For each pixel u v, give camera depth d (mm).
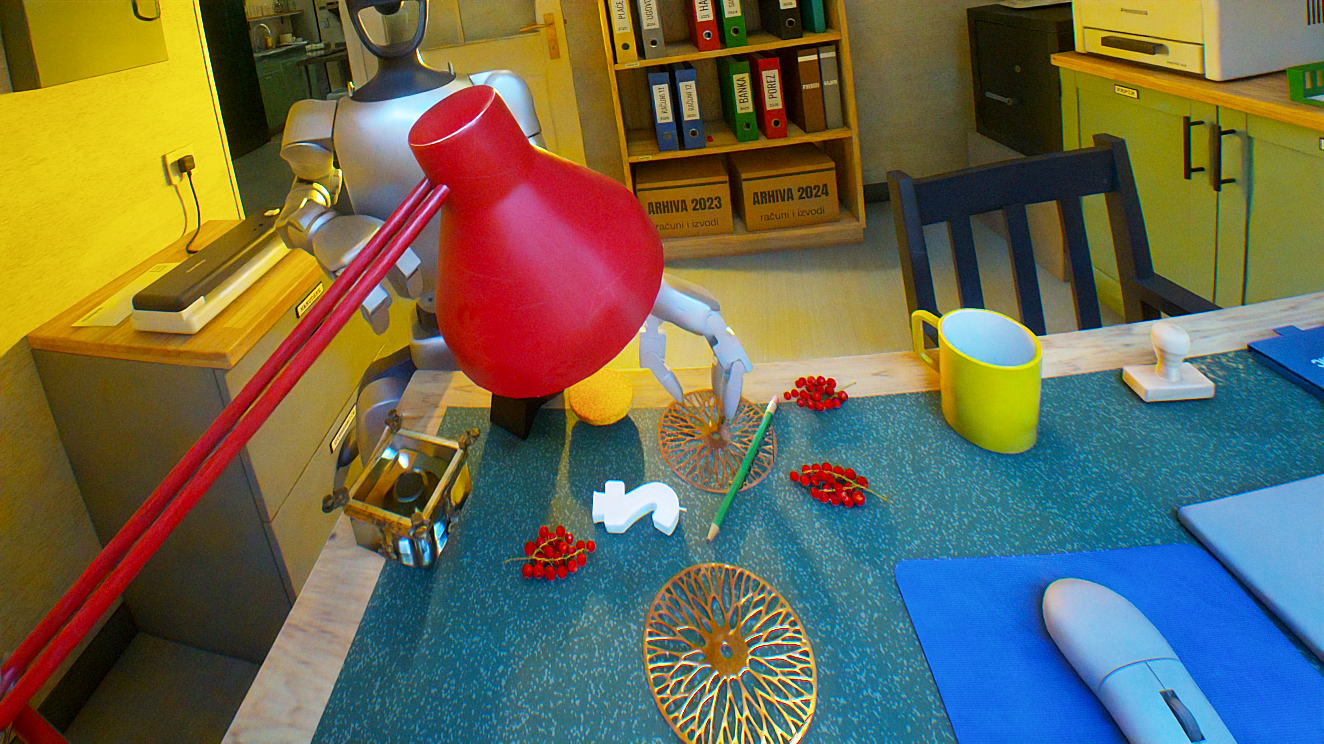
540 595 350
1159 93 995
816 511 374
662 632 312
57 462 814
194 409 748
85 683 739
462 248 233
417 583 370
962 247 679
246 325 789
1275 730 180
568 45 2259
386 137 633
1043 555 298
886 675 262
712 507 397
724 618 314
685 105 1885
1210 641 223
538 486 445
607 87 2242
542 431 509
